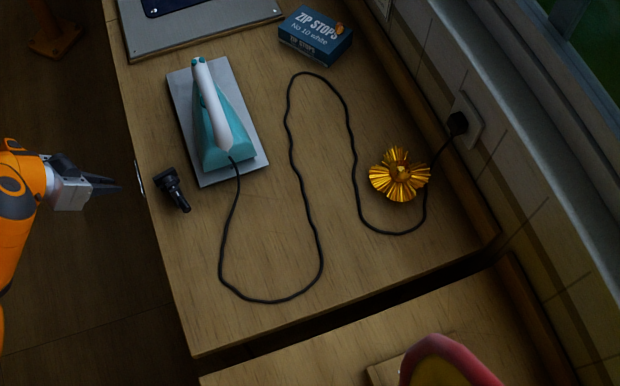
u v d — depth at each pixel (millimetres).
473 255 1045
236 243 1025
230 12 1280
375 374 879
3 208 594
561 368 849
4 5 2576
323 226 1042
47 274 1895
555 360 863
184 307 966
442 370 572
